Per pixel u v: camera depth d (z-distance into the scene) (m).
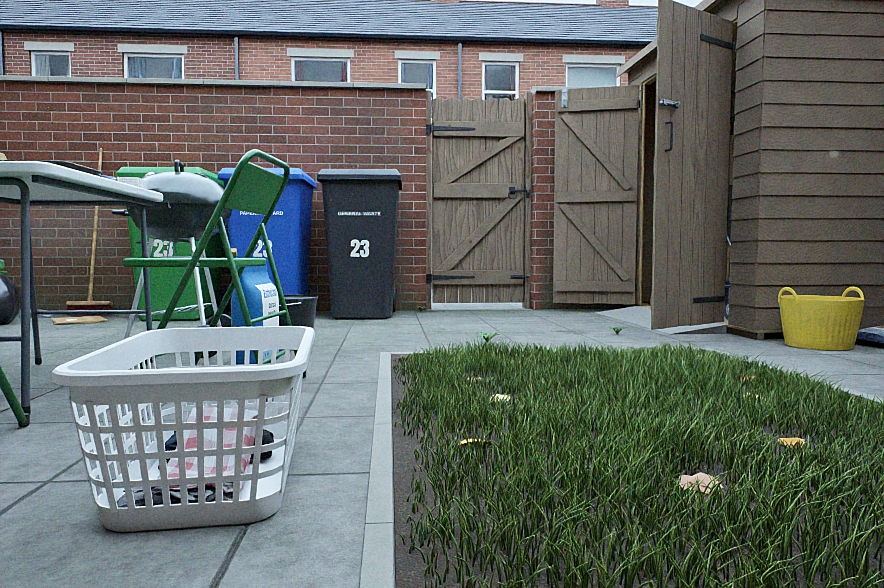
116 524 0.991
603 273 4.777
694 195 3.273
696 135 3.255
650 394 1.741
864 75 3.189
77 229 4.730
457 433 1.495
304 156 4.825
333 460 1.347
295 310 2.868
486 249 5.106
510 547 0.886
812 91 3.175
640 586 0.764
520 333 3.515
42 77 4.613
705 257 3.354
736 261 3.392
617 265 4.733
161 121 4.727
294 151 4.817
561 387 1.896
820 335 2.872
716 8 3.585
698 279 3.331
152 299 4.151
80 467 1.305
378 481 1.206
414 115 4.869
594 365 2.186
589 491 1.067
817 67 3.169
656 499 1.007
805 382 1.872
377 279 4.243
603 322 4.081
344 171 4.140
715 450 1.398
